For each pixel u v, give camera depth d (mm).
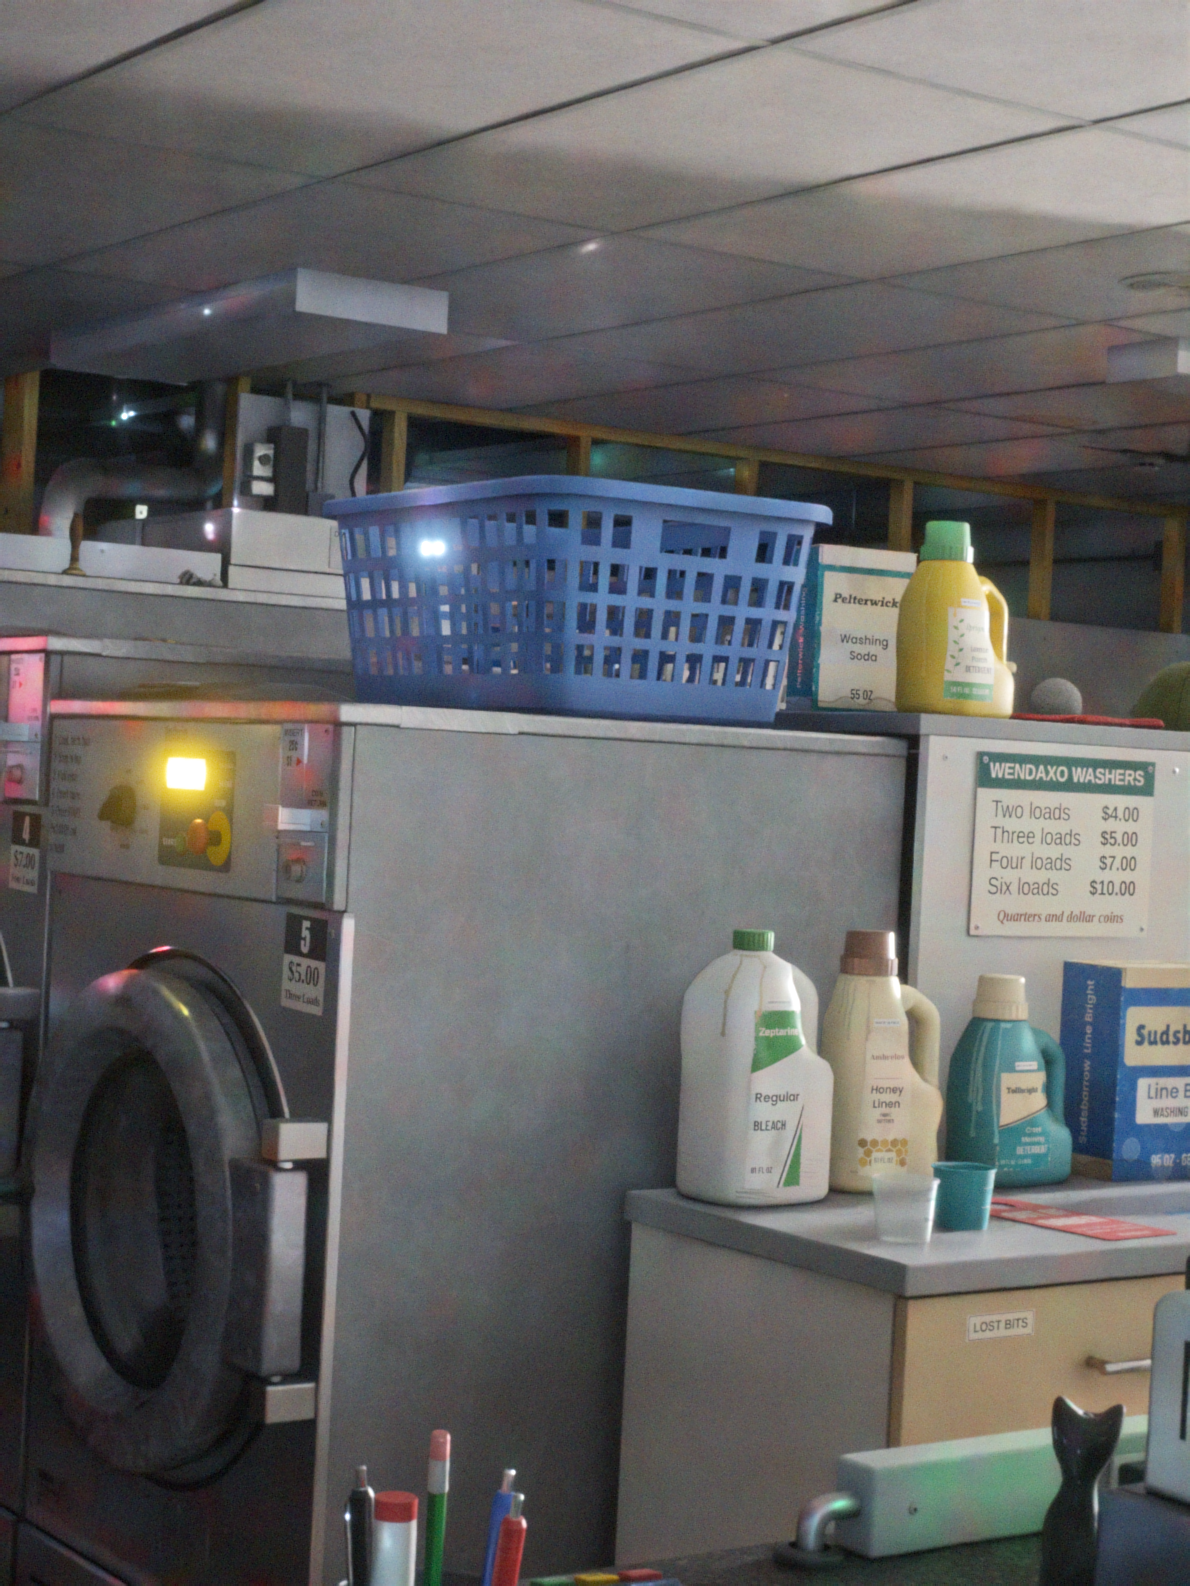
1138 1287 2798
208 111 4273
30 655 3478
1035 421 7335
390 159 4553
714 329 6104
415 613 3595
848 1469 1540
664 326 6099
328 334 5880
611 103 4099
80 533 5016
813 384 6865
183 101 4216
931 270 5273
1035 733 3335
